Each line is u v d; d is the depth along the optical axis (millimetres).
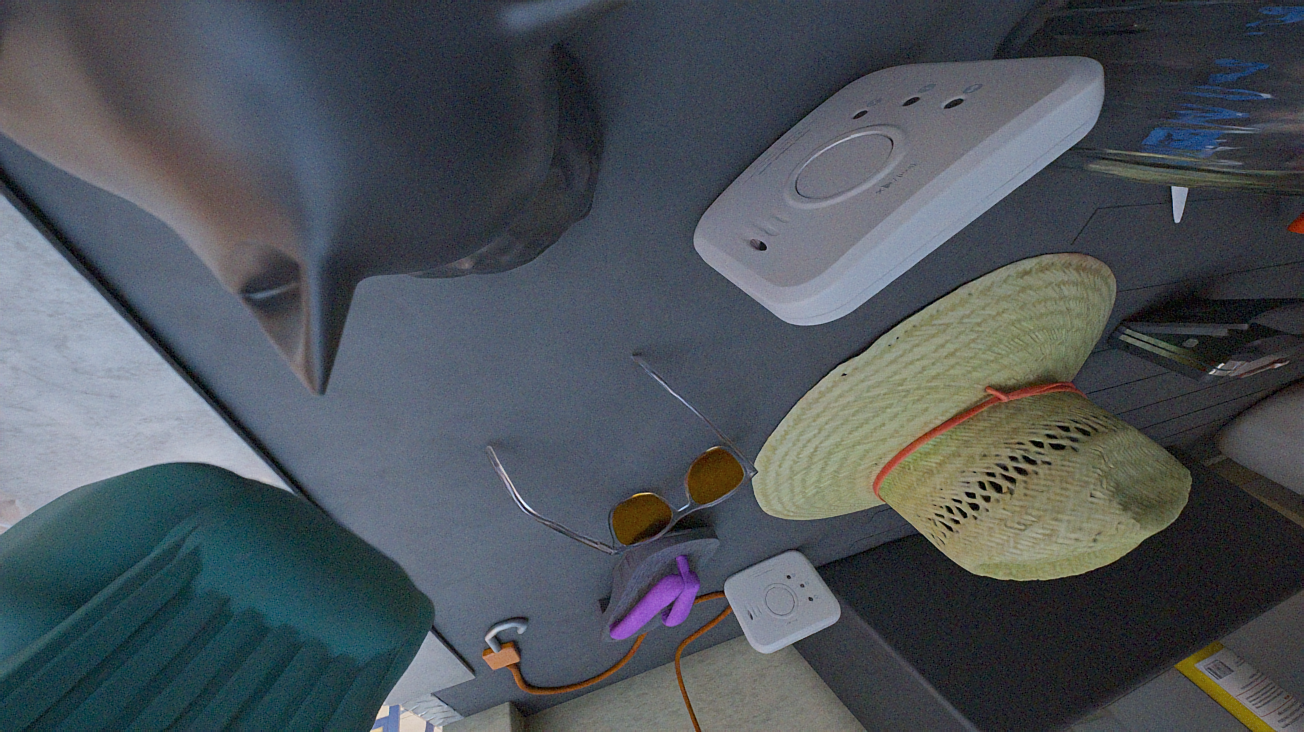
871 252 125
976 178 119
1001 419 323
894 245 125
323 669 56
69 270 136
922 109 140
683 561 382
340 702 57
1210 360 372
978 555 311
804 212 149
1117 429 305
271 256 55
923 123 136
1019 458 303
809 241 141
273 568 53
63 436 169
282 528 56
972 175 118
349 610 60
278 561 54
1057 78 116
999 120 118
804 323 147
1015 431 314
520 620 421
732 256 167
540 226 132
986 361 321
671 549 364
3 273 132
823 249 135
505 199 61
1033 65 125
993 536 300
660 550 359
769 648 472
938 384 323
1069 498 280
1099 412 321
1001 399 324
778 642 473
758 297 153
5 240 127
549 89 59
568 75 137
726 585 536
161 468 52
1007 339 318
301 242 50
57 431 167
